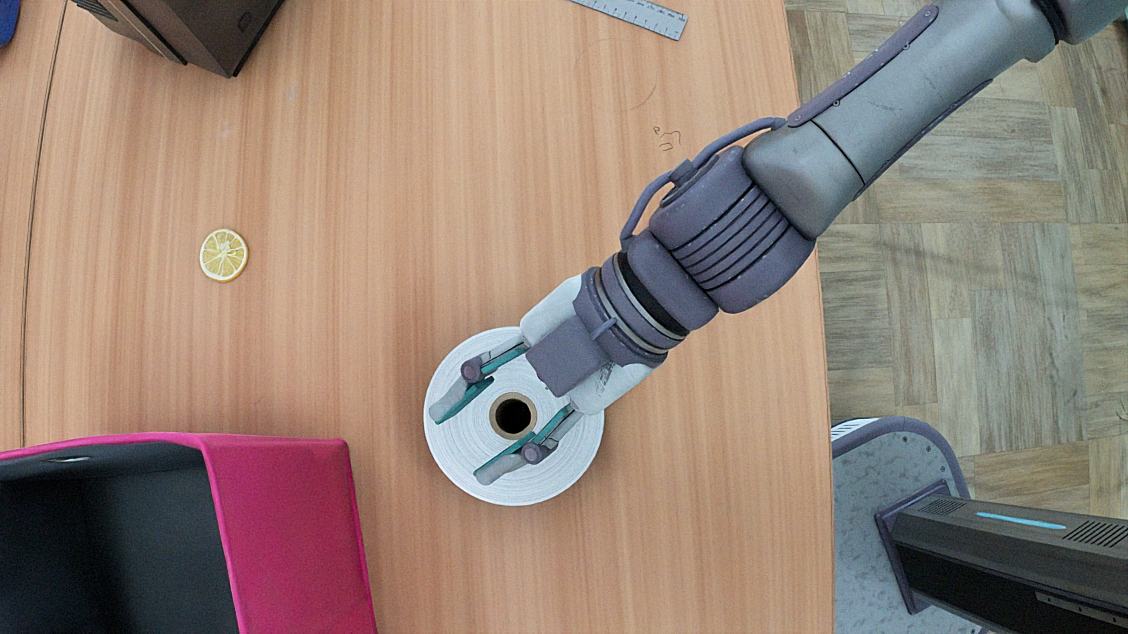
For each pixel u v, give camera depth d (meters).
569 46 0.722
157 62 0.729
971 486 1.419
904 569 1.128
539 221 0.699
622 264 0.462
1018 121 1.521
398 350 0.685
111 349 0.689
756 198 0.418
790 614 0.649
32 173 0.715
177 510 0.654
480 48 0.723
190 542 0.651
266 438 0.507
